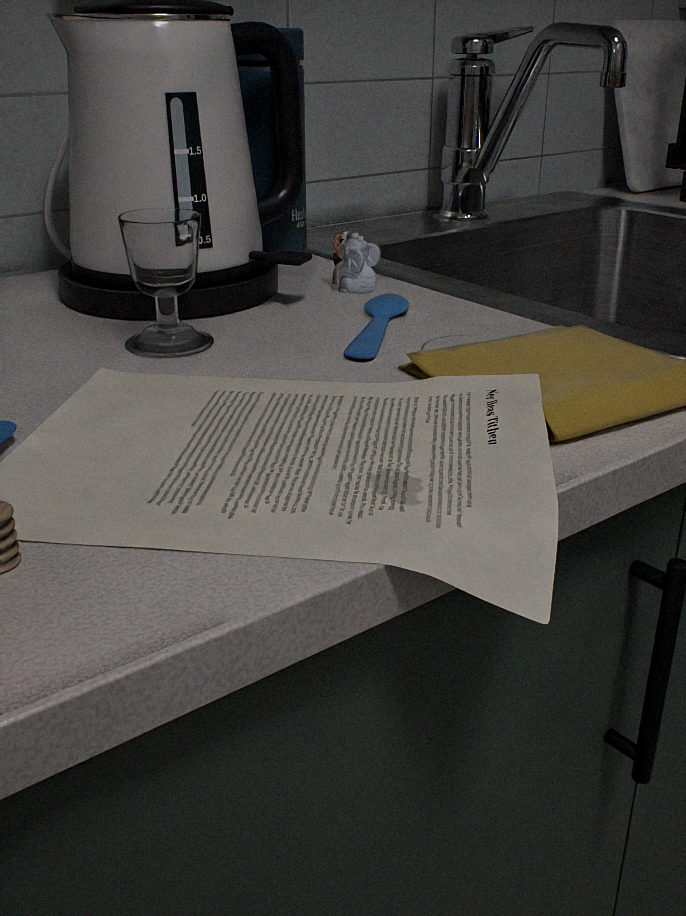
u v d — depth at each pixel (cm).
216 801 40.1
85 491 45.1
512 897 60.6
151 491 45.1
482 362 59.8
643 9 125.6
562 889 65.0
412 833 50.6
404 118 106.9
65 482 46.1
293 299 77.2
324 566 39.1
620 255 117.4
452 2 105.6
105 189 69.5
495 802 55.1
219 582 38.0
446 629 46.3
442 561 40.1
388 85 104.0
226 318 72.1
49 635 34.7
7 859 34.2
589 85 124.0
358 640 42.4
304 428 52.2
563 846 62.8
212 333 68.6
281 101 79.2
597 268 118.4
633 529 54.4
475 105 102.0
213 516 42.8
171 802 38.5
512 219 108.0
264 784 41.7
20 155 82.2
